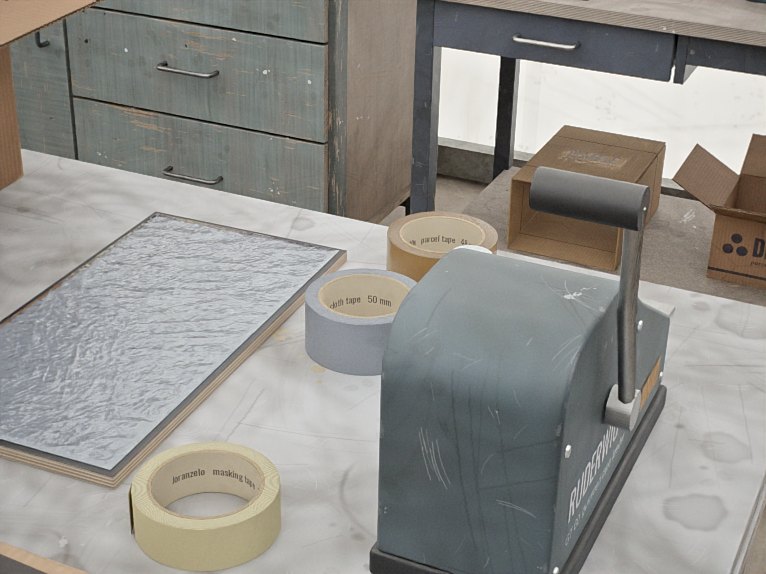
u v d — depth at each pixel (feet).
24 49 9.929
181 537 2.921
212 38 9.187
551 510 2.675
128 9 9.383
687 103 11.359
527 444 2.630
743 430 3.512
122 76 9.649
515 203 9.418
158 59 9.452
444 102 12.329
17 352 3.712
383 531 2.887
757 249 8.901
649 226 9.866
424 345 2.673
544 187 2.576
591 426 2.828
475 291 2.763
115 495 3.202
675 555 3.046
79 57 9.743
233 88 9.286
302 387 3.655
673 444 3.447
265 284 4.107
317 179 9.305
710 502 3.228
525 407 2.599
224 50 9.186
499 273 2.839
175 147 9.714
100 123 9.917
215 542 2.928
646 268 9.246
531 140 12.118
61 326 3.847
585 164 9.474
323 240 4.486
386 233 4.545
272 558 3.006
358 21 9.315
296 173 9.359
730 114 11.241
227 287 4.084
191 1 9.134
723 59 7.963
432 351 2.665
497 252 4.432
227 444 3.196
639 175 9.315
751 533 3.239
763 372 3.778
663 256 9.421
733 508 3.209
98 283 4.089
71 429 3.379
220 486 3.211
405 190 10.761
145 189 4.834
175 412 3.458
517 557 2.760
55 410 3.455
